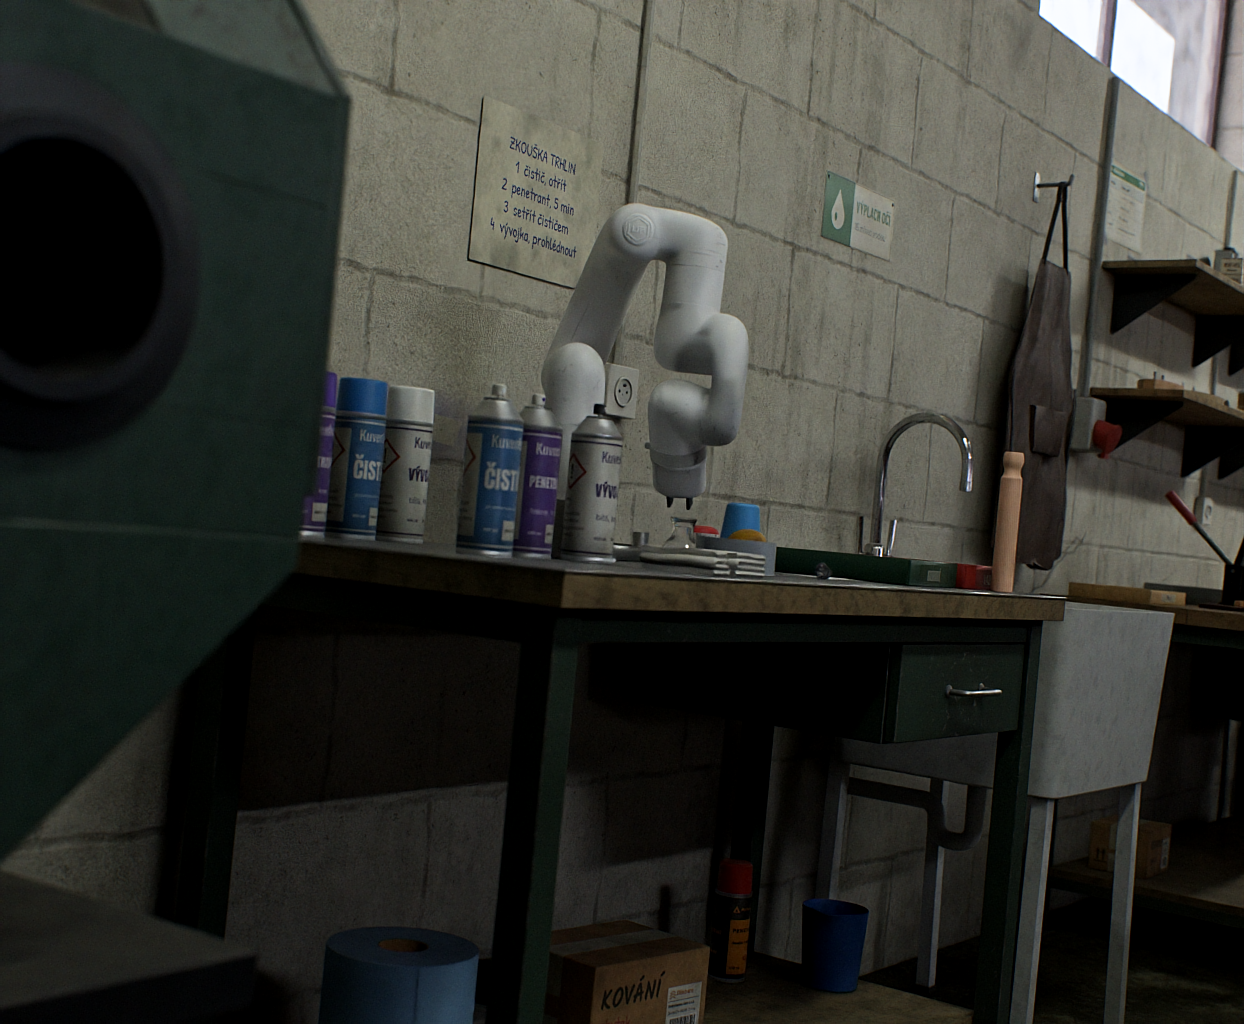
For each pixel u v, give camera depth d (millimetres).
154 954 1123
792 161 3229
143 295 1029
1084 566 4641
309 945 2340
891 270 3592
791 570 2679
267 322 1118
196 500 1081
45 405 973
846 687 2502
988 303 4003
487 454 1944
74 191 1030
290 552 1150
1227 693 5390
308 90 1133
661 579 1876
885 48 3495
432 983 2012
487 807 2630
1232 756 5918
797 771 3423
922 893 3647
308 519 2073
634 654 2727
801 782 3440
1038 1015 3544
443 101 2432
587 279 2340
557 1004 2434
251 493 1118
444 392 2478
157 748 2101
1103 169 4507
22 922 1174
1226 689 5392
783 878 3409
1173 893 4140
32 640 992
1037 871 3007
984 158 3923
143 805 2091
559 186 2655
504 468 1949
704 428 2215
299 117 1128
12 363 943
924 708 2527
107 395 1007
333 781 2353
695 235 2222
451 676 2538
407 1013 2003
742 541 2243
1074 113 4335
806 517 3377
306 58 1157
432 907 2543
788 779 3396
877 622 2382
